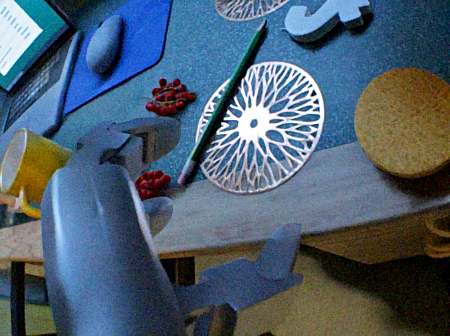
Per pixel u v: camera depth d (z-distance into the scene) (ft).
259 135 0.873
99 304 0.261
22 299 2.106
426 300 2.346
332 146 0.748
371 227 0.655
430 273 2.410
